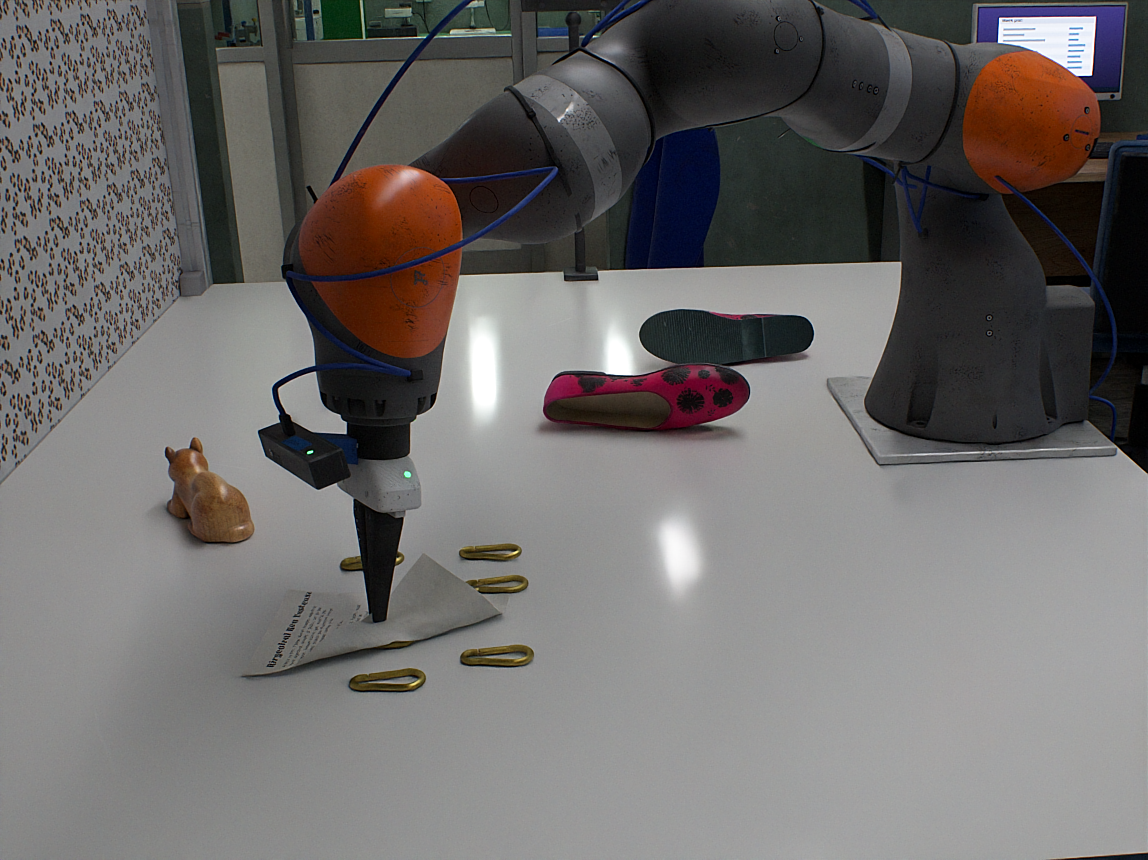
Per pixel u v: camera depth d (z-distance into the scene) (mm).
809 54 1148
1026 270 1470
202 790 928
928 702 1017
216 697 1043
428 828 885
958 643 1100
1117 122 3824
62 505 1407
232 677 1071
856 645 1101
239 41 5245
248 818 897
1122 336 2827
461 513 1369
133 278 1978
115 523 1361
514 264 5137
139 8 2046
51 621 1164
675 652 1096
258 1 4611
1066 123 1348
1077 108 1352
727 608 1166
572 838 872
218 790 928
